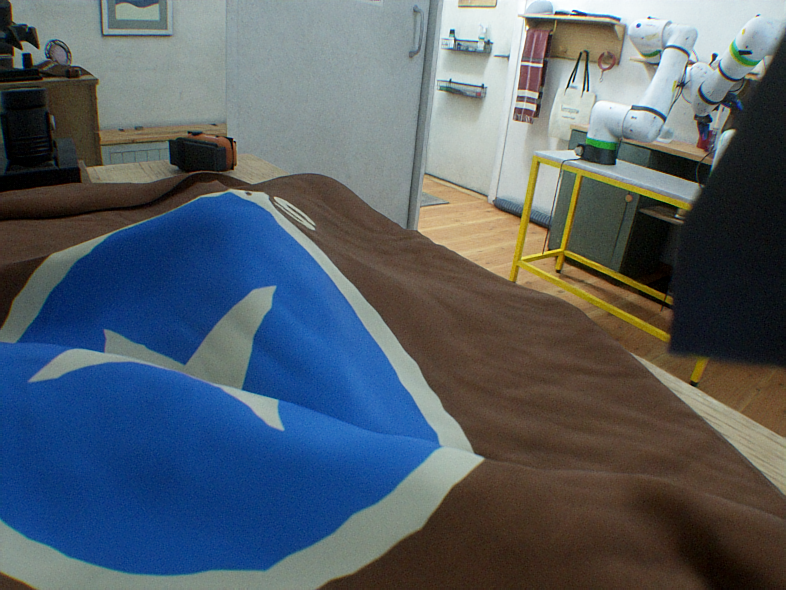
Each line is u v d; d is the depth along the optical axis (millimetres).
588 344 238
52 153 334
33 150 317
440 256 322
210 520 123
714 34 2257
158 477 129
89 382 142
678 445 179
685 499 126
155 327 192
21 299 193
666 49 1834
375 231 352
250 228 198
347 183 1603
